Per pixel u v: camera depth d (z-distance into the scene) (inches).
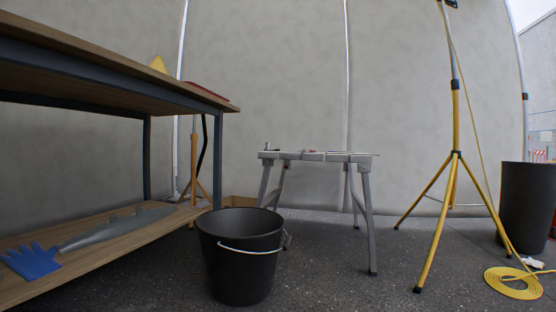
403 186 50.34
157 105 33.78
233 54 61.74
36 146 28.01
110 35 40.98
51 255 15.03
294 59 56.66
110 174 45.64
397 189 50.84
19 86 15.70
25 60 8.63
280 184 52.50
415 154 49.03
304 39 55.59
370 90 51.56
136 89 19.14
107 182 44.80
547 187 22.66
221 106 35.21
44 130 29.41
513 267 22.78
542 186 23.41
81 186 38.03
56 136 32.03
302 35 55.68
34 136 27.49
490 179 42.93
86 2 32.36
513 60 38.02
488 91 41.82
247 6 59.73
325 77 54.58
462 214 45.47
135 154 53.48
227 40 62.11
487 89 41.87
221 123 37.28
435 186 47.69
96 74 14.56
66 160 34.49
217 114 35.98
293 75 56.95
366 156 28.67
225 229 31.12
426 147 48.08
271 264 23.96
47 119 29.81
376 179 52.25
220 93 63.55
